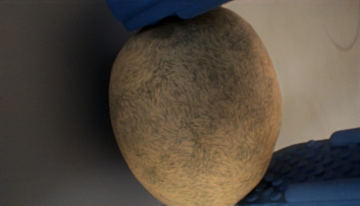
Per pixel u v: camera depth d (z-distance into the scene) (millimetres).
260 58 147
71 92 152
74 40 154
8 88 136
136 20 147
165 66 137
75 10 155
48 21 148
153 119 137
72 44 153
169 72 136
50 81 146
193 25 145
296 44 257
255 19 230
